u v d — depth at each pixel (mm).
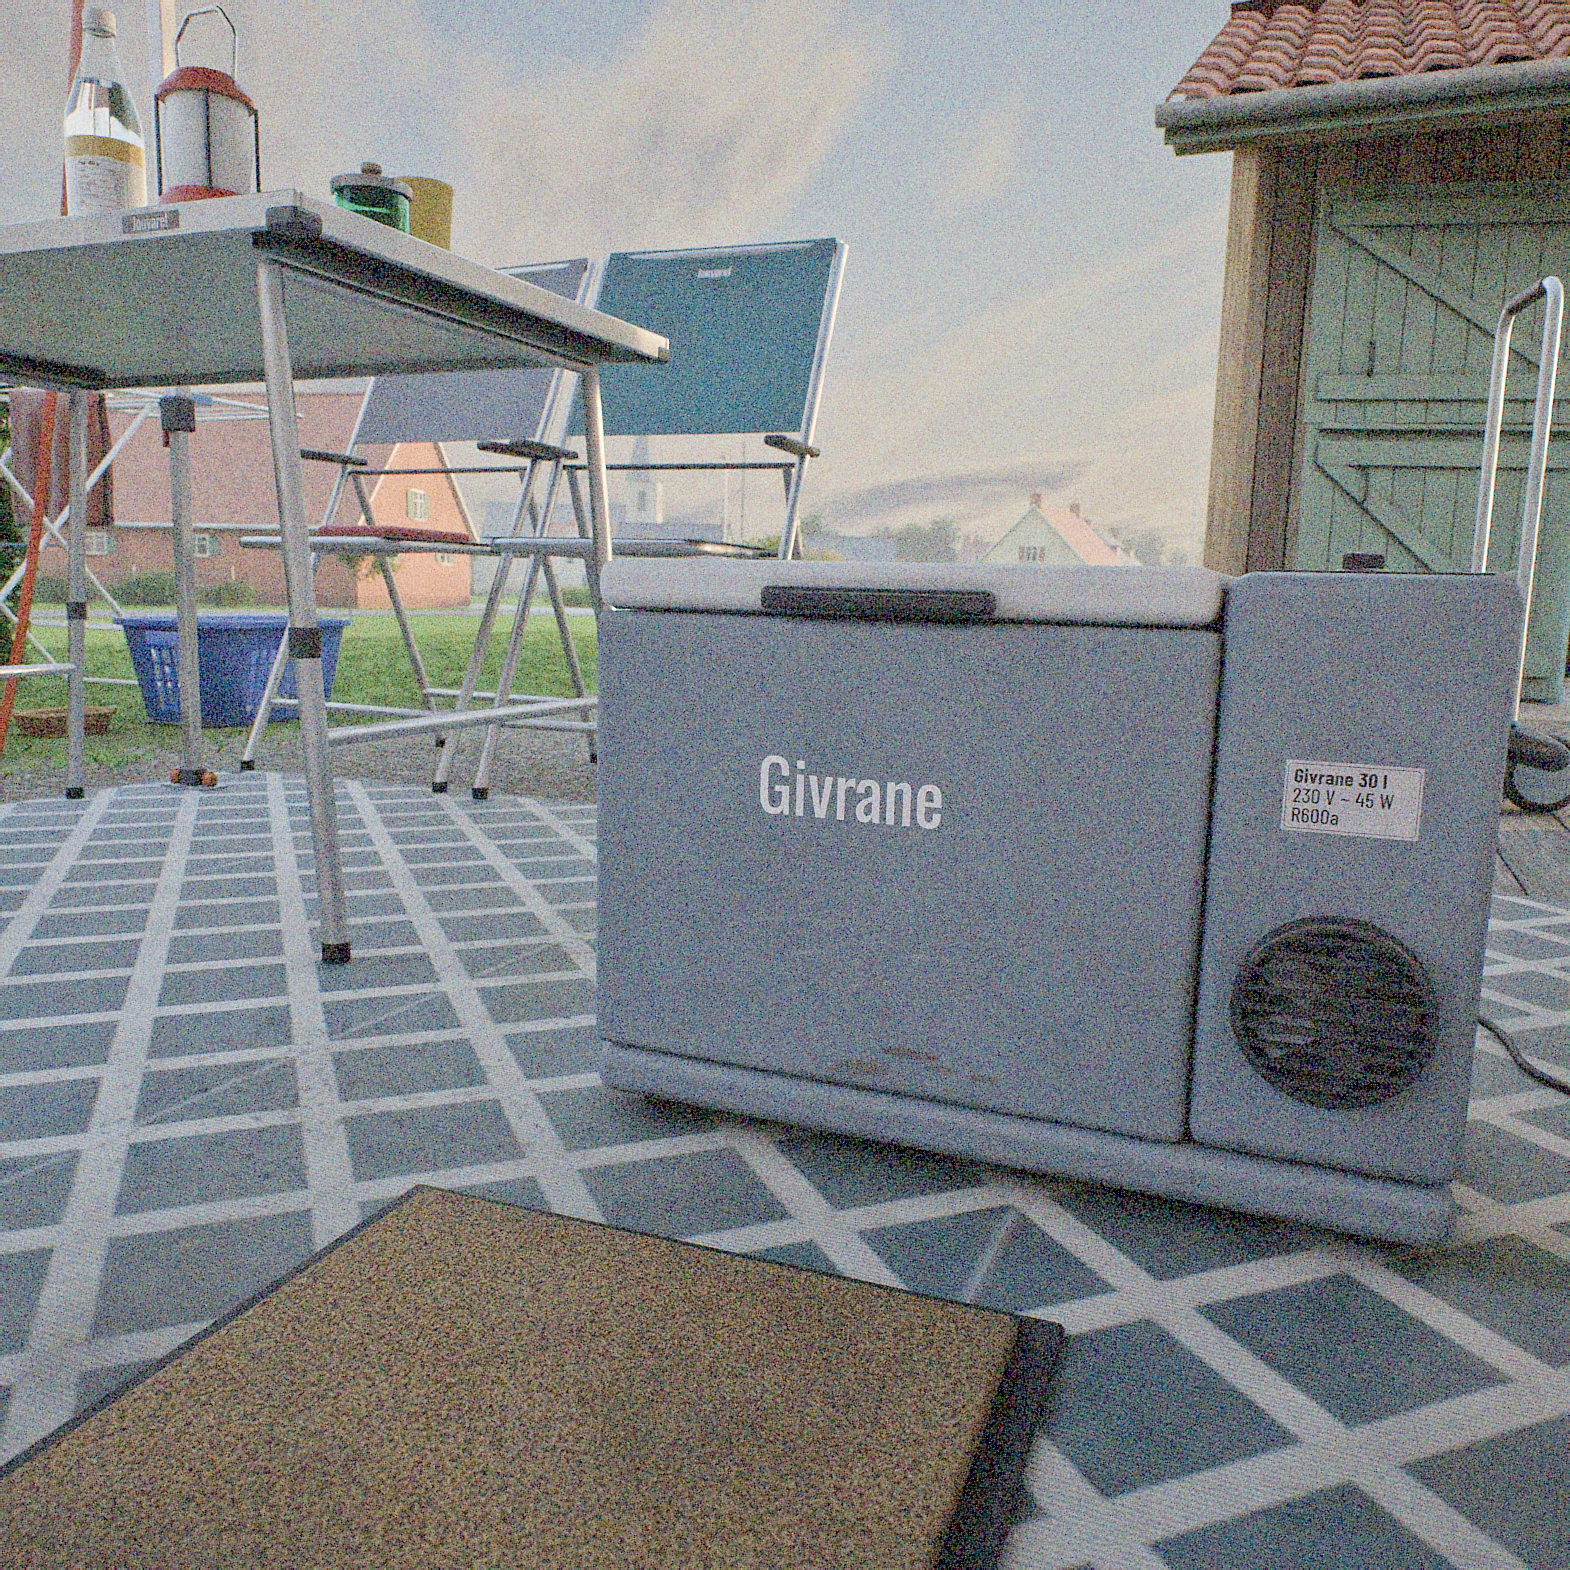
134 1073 985
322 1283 668
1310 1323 684
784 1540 496
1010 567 779
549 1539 493
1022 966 801
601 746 898
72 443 2065
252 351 1860
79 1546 483
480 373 2655
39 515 2284
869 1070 850
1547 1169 880
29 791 2257
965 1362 614
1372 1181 746
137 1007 1135
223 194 1307
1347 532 5251
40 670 2073
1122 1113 788
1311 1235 779
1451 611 685
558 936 1400
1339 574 714
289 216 1122
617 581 876
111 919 1422
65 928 1381
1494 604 677
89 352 1905
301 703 1251
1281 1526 533
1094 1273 729
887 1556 489
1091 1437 586
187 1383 582
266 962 1278
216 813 2075
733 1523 504
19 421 3855
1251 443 5637
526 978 1248
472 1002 1172
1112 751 763
